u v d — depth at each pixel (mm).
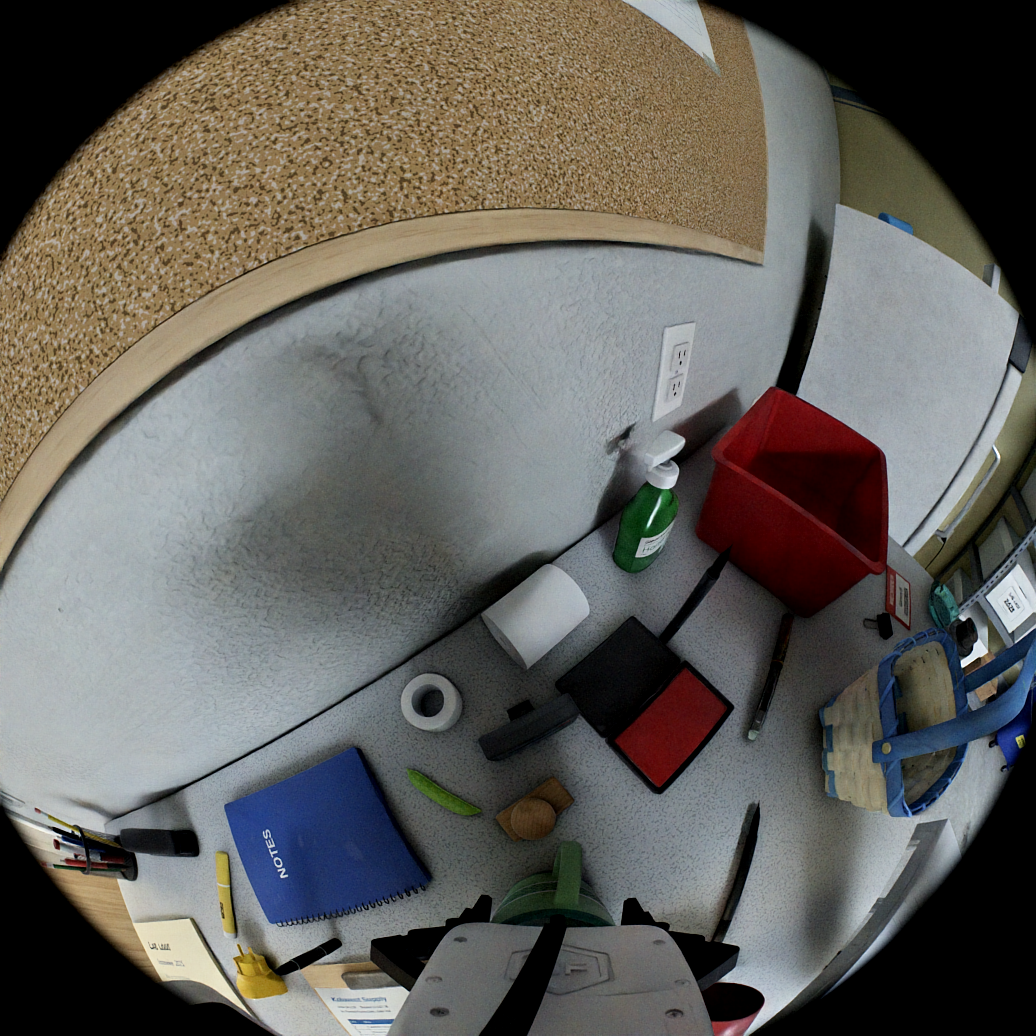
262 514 151
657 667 276
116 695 116
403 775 241
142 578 113
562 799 203
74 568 76
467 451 216
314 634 225
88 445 66
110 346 50
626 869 160
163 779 179
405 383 161
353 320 124
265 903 121
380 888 156
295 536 172
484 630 334
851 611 252
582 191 119
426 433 189
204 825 175
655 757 214
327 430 150
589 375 240
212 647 167
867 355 378
